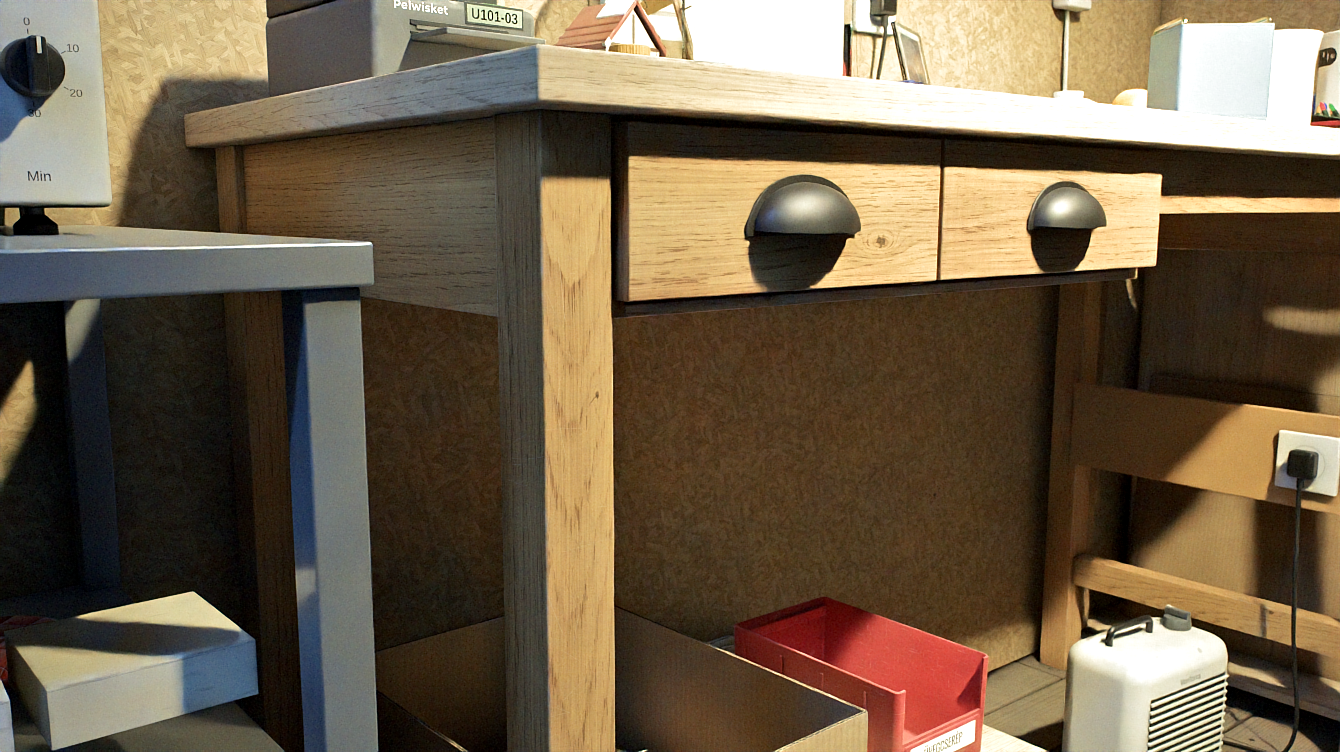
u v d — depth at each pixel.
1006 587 1.992
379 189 0.801
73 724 0.559
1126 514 2.231
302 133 0.837
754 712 1.072
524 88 0.593
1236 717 1.831
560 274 0.642
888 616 1.790
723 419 1.514
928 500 1.820
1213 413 1.743
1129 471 1.860
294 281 0.536
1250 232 1.699
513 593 0.693
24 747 0.713
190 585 1.094
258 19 1.071
